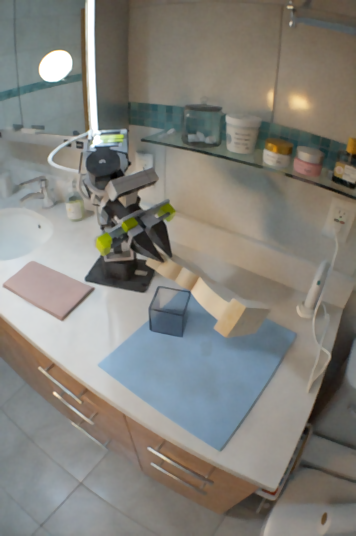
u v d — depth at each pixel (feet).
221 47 2.008
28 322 2.413
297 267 2.689
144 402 1.942
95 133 2.212
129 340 2.324
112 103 2.573
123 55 2.383
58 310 2.492
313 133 2.054
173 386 2.033
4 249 4.090
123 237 1.720
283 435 1.749
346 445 2.734
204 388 2.026
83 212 3.666
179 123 2.624
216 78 2.196
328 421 2.667
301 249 2.658
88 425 3.458
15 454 3.810
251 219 2.785
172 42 2.169
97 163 1.540
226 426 1.804
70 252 3.172
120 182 1.546
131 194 1.678
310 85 1.847
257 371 2.132
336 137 1.966
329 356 2.104
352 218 2.216
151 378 2.076
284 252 2.715
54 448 4.014
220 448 1.685
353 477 2.434
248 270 3.025
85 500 3.421
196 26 1.982
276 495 2.371
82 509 3.301
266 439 1.735
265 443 1.713
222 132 2.460
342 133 1.922
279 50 1.806
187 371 2.130
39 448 3.971
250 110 2.218
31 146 3.959
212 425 1.811
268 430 1.784
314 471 2.574
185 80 2.339
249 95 2.147
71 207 3.517
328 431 2.759
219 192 2.813
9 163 4.533
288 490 2.442
